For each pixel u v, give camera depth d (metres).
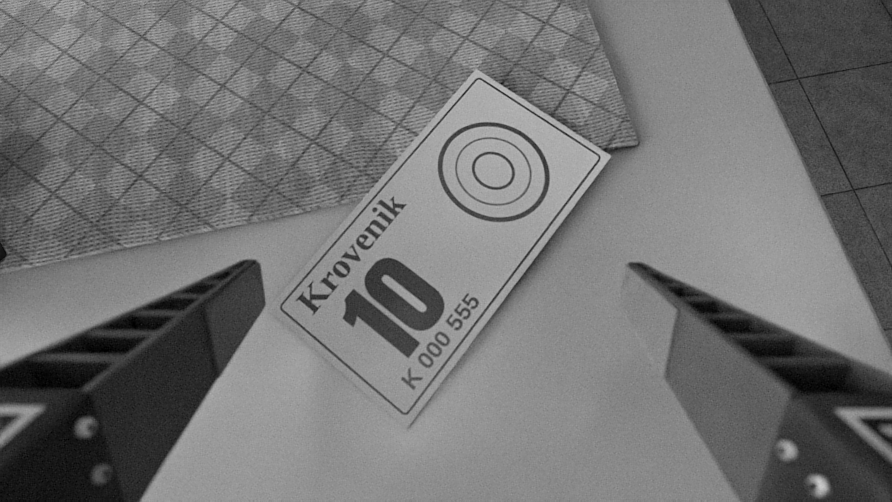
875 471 0.058
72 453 0.067
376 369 0.168
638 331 0.125
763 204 0.183
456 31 0.211
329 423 0.164
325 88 0.205
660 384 0.164
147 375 0.085
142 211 0.190
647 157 0.191
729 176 0.187
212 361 0.109
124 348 0.090
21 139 0.203
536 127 0.192
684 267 0.176
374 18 0.215
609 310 0.172
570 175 0.185
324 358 0.171
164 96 0.207
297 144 0.196
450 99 0.197
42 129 0.204
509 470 0.157
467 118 0.194
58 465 0.065
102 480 0.072
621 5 0.215
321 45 0.212
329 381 0.169
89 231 0.188
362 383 0.167
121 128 0.203
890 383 0.076
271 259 0.184
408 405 0.164
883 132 1.190
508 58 0.205
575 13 0.211
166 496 0.159
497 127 0.192
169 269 0.185
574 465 0.157
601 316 0.172
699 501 0.152
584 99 0.197
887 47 1.268
